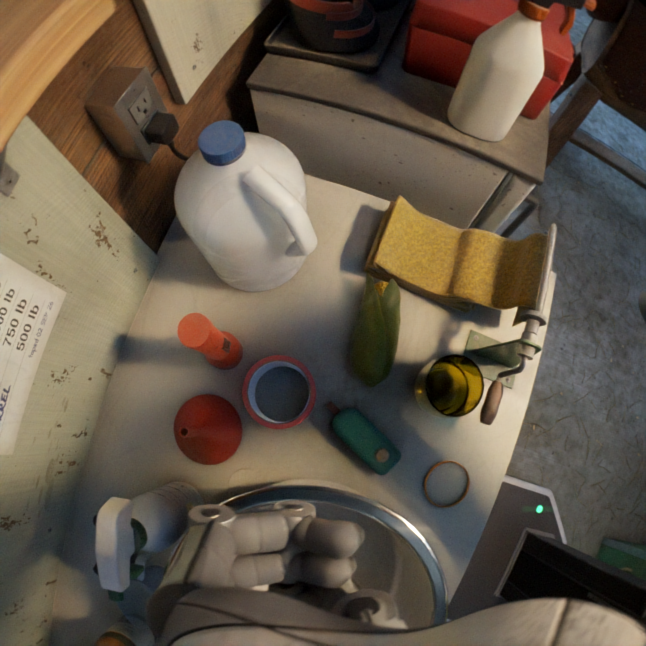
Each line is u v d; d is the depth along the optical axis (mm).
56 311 399
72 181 344
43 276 358
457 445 564
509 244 541
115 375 582
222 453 546
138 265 548
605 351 1488
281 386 579
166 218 610
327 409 574
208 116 586
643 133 1695
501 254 542
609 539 1310
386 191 738
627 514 1372
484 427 567
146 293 602
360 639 64
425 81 544
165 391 578
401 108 534
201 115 564
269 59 553
